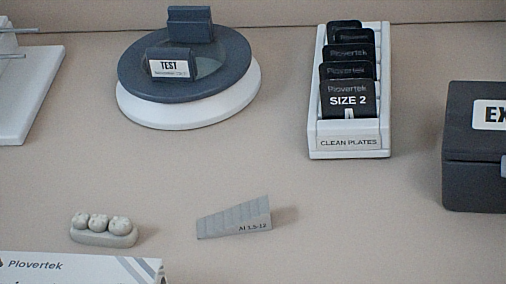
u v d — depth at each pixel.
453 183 0.536
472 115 0.545
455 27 0.691
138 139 0.634
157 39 0.680
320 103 0.600
